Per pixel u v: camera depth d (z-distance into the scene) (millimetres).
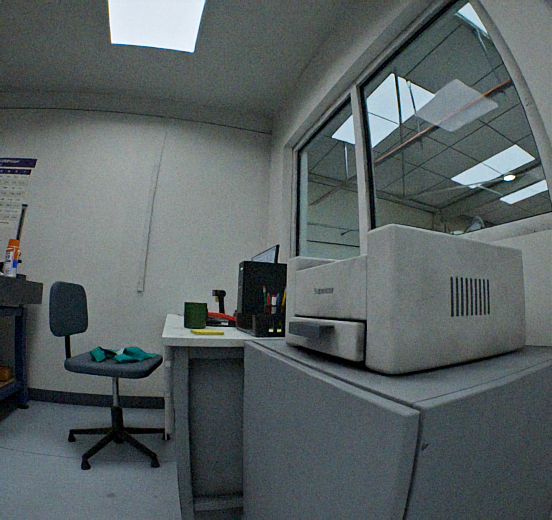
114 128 2045
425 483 219
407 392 278
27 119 1782
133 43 1513
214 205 2253
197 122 2293
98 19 1268
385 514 211
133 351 1307
